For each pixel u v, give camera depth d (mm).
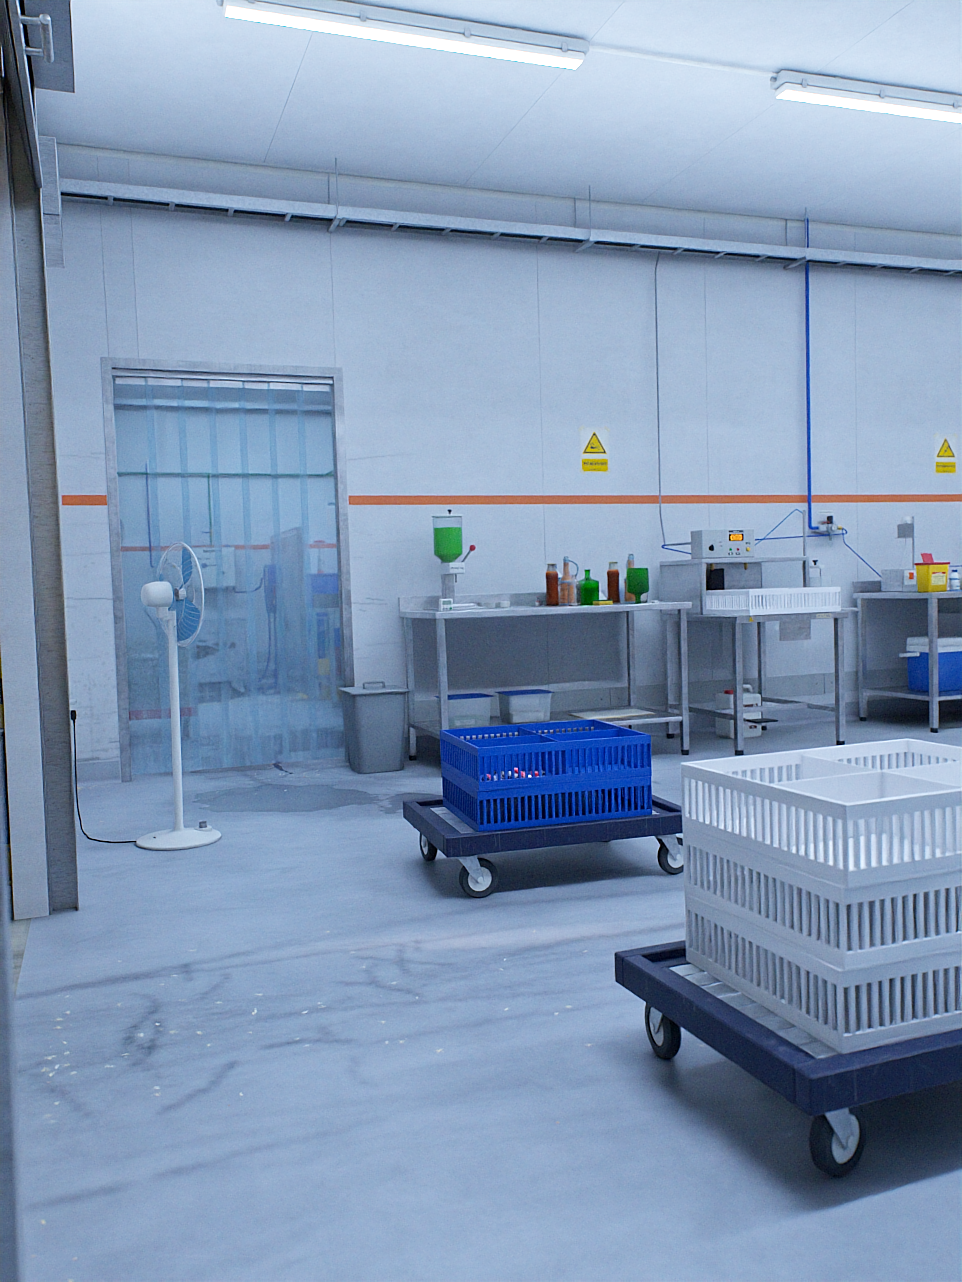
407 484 6168
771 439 6989
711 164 6003
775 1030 1865
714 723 6919
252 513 11871
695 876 2165
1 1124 1040
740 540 6265
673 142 5685
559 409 6473
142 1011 2553
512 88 5012
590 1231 1638
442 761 3802
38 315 3329
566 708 6554
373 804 4895
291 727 7765
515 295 6350
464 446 6277
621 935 2982
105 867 3918
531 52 4487
